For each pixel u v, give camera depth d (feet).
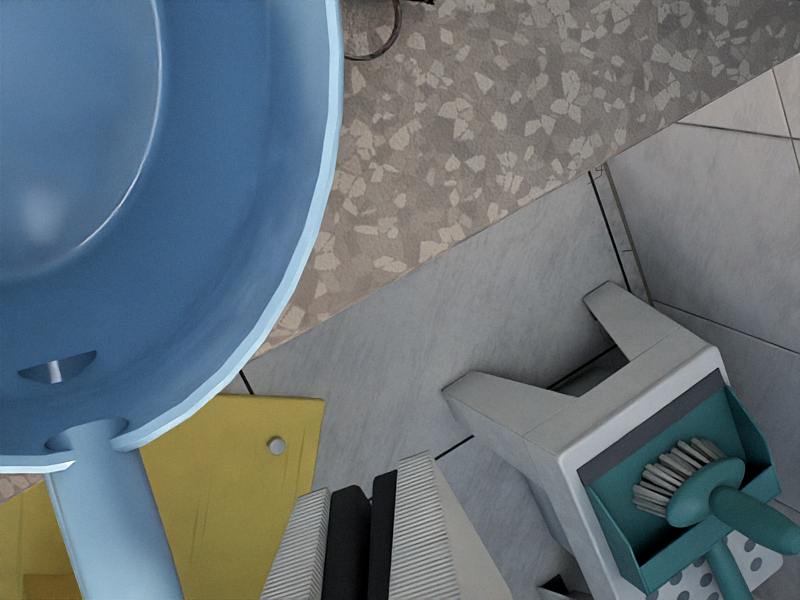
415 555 0.181
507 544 4.237
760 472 3.638
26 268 0.715
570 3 0.851
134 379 0.584
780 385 3.683
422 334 3.866
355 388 3.807
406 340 3.845
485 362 3.999
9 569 3.399
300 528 0.205
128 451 0.498
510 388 3.777
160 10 0.711
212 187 0.673
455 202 0.850
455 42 0.818
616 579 3.579
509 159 0.860
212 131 0.681
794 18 0.948
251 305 0.533
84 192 0.720
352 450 3.859
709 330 3.947
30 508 3.385
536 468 3.570
